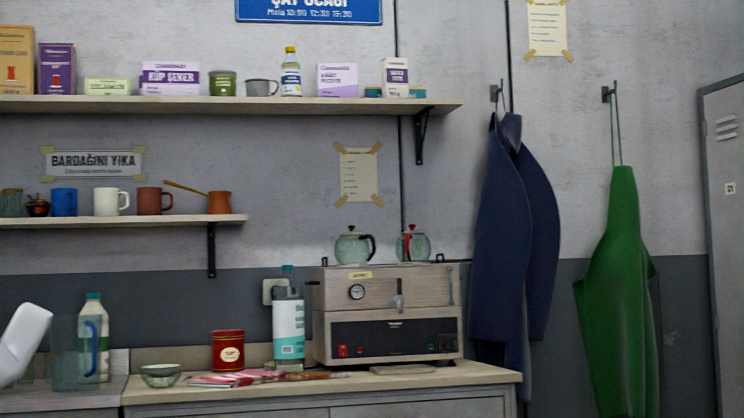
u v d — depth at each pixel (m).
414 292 2.797
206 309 2.970
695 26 3.436
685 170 3.376
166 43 3.015
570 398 3.207
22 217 2.875
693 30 3.433
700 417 3.305
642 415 3.080
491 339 3.053
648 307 3.194
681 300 3.328
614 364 3.222
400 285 2.710
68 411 2.352
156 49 3.007
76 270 2.895
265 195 3.042
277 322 2.689
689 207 3.367
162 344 2.932
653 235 3.327
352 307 2.752
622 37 3.368
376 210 3.117
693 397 3.306
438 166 3.177
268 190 3.045
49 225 2.758
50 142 2.912
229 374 2.637
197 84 2.863
